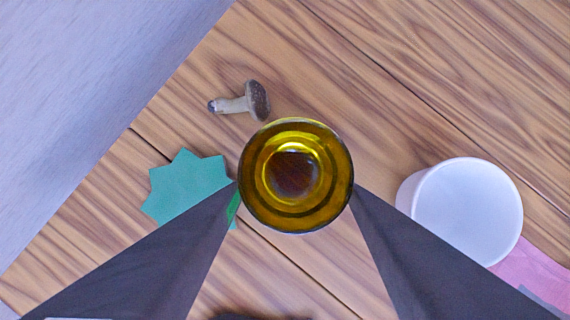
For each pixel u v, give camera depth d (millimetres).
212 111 223
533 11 243
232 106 220
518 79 240
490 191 193
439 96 239
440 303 69
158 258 87
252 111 208
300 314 231
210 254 110
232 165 235
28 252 230
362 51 241
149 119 236
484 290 73
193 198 223
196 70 238
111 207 232
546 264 233
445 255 90
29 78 210
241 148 236
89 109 283
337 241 233
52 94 236
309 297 231
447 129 238
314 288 232
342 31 241
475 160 177
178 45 332
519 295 72
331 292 232
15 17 176
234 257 232
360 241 233
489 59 241
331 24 241
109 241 231
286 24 240
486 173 186
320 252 233
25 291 229
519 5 243
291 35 240
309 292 231
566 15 243
